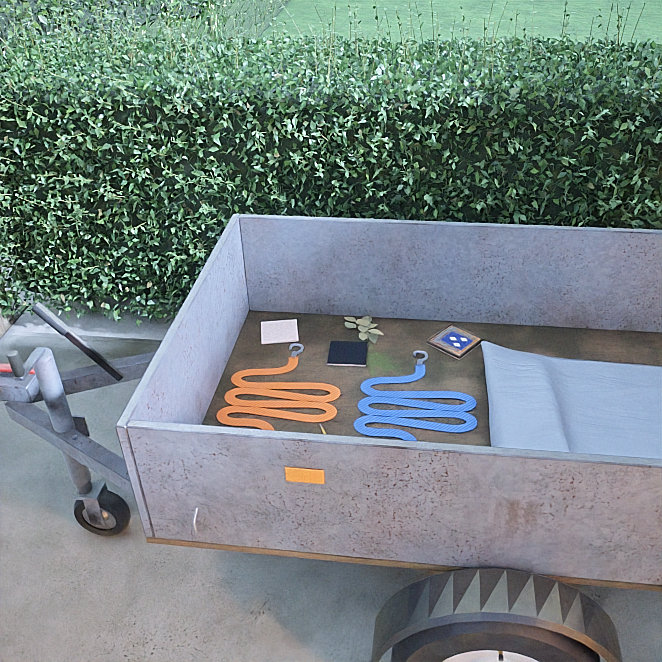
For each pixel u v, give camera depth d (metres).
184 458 1.292
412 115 2.131
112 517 1.904
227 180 2.333
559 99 1.998
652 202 2.171
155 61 2.361
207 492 1.337
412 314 2.032
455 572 1.329
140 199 2.402
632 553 1.278
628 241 1.818
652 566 1.291
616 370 1.821
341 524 1.338
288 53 2.336
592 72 2.164
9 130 2.298
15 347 2.668
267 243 1.962
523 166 2.175
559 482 1.203
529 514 1.256
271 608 1.753
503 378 1.711
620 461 1.166
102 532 1.931
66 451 1.727
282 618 1.730
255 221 1.928
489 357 1.781
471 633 1.286
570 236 1.831
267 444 1.244
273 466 1.273
